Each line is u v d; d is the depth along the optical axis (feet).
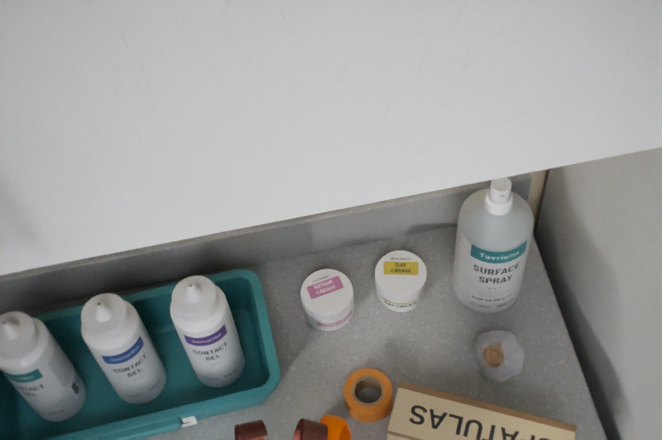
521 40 1.660
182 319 3.051
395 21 1.563
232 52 1.550
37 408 3.285
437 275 3.610
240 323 3.535
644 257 2.758
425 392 3.083
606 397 3.377
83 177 1.740
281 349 3.489
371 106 1.729
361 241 3.678
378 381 3.320
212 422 3.363
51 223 1.835
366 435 3.311
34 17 1.417
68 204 1.797
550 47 1.690
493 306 3.448
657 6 1.657
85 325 2.990
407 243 3.686
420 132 1.820
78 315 3.390
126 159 1.721
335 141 1.793
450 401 3.064
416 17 1.565
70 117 1.604
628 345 3.042
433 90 1.725
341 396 3.387
